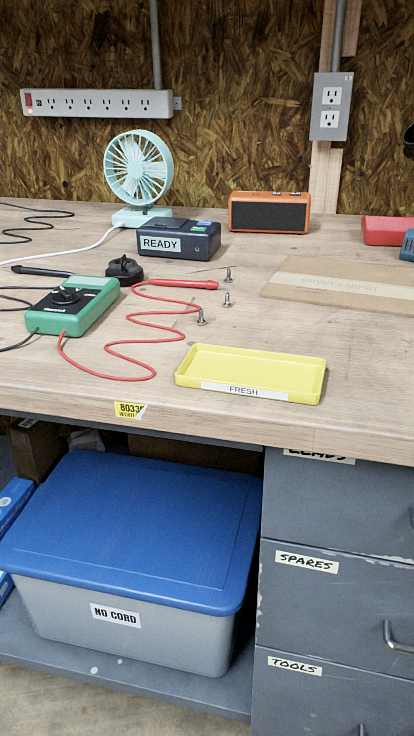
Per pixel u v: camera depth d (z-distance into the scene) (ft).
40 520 3.334
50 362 2.050
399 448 1.667
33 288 2.661
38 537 3.220
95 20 3.632
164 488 3.556
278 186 3.878
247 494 3.508
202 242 2.904
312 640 2.443
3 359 2.074
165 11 3.510
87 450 3.910
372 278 2.689
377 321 2.311
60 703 3.875
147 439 4.005
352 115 3.548
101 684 3.330
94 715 3.803
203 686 3.239
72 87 3.879
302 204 3.239
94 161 4.107
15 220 3.709
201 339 2.193
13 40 3.819
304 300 2.476
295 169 3.794
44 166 4.222
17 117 4.082
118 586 2.931
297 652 2.512
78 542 3.183
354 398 1.817
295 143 3.711
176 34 3.559
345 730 2.729
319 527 2.095
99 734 3.700
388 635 2.202
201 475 3.668
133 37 3.626
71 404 1.898
